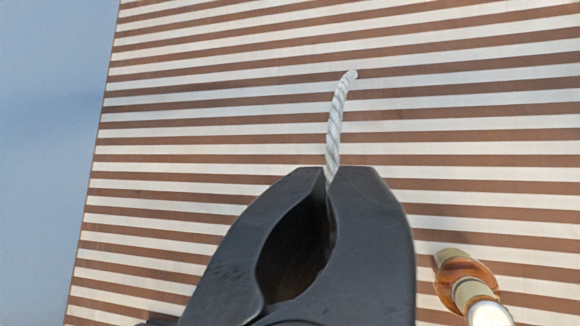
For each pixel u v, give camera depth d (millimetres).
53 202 565
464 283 241
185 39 612
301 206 131
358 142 468
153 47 635
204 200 533
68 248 590
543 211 381
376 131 463
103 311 558
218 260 108
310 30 528
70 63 593
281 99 522
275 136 513
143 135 602
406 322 81
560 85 399
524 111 406
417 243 418
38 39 543
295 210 128
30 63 532
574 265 363
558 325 358
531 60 415
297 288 141
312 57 517
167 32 630
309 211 137
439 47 455
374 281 91
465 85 435
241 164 523
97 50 644
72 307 581
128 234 571
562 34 409
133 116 619
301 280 144
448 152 426
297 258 137
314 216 141
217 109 558
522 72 415
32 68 534
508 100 415
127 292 549
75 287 588
